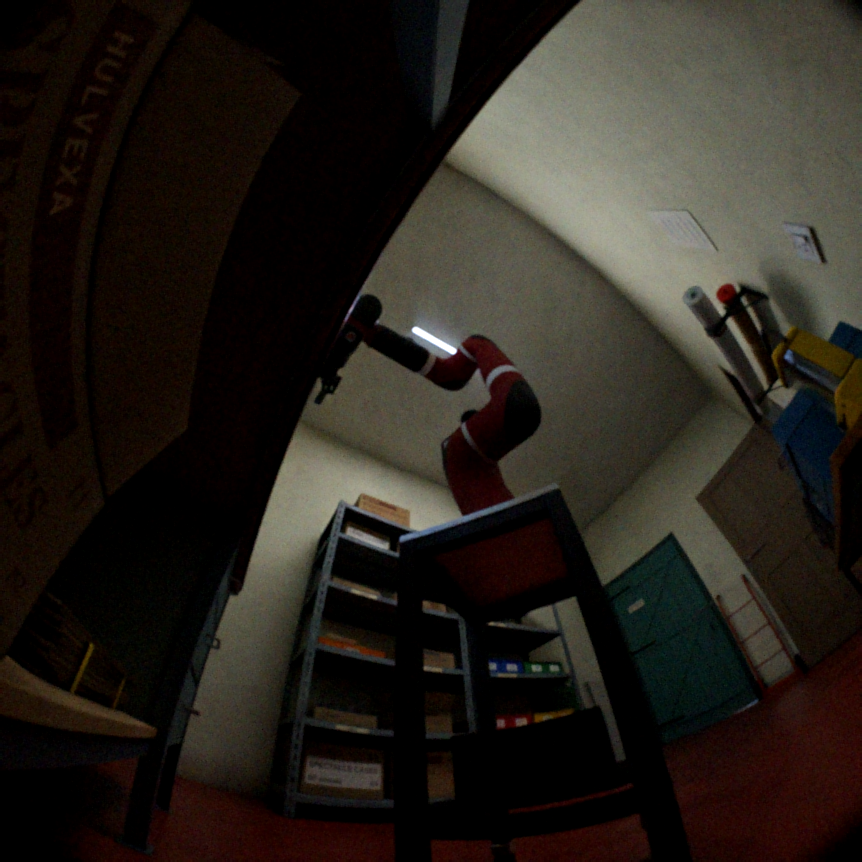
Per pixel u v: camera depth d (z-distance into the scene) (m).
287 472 2.556
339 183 0.383
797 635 1.225
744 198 0.509
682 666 2.060
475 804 0.198
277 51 0.250
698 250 0.959
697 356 2.409
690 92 0.337
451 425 3.272
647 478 3.685
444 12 0.099
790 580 1.514
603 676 0.476
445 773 0.967
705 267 1.030
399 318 2.712
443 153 0.380
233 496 0.666
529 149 1.135
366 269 0.464
